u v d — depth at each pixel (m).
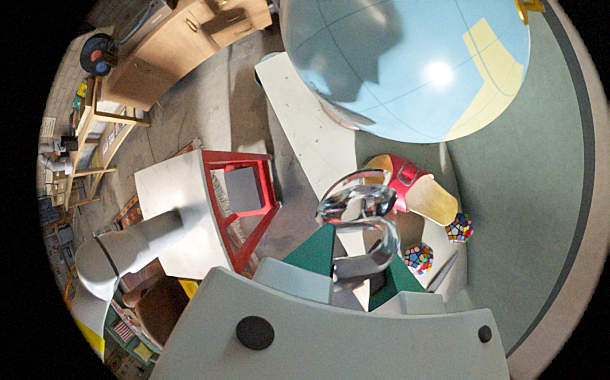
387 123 0.113
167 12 0.341
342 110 0.128
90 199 0.797
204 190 0.357
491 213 0.281
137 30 0.283
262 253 1.301
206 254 0.373
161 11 0.306
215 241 0.372
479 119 0.083
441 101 0.076
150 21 0.305
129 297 0.616
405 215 0.373
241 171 0.908
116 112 0.785
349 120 0.144
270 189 1.047
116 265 0.116
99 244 0.098
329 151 0.342
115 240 0.140
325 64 0.090
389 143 0.351
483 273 0.342
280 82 0.318
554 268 0.091
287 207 1.276
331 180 0.349
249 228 1.269
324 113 0.333
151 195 0.339
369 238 0.371
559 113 0.068
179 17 0.418
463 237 0.321
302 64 0.106
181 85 1.068
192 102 1.106
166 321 0.664
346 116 0.137
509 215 0.224
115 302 0.797
